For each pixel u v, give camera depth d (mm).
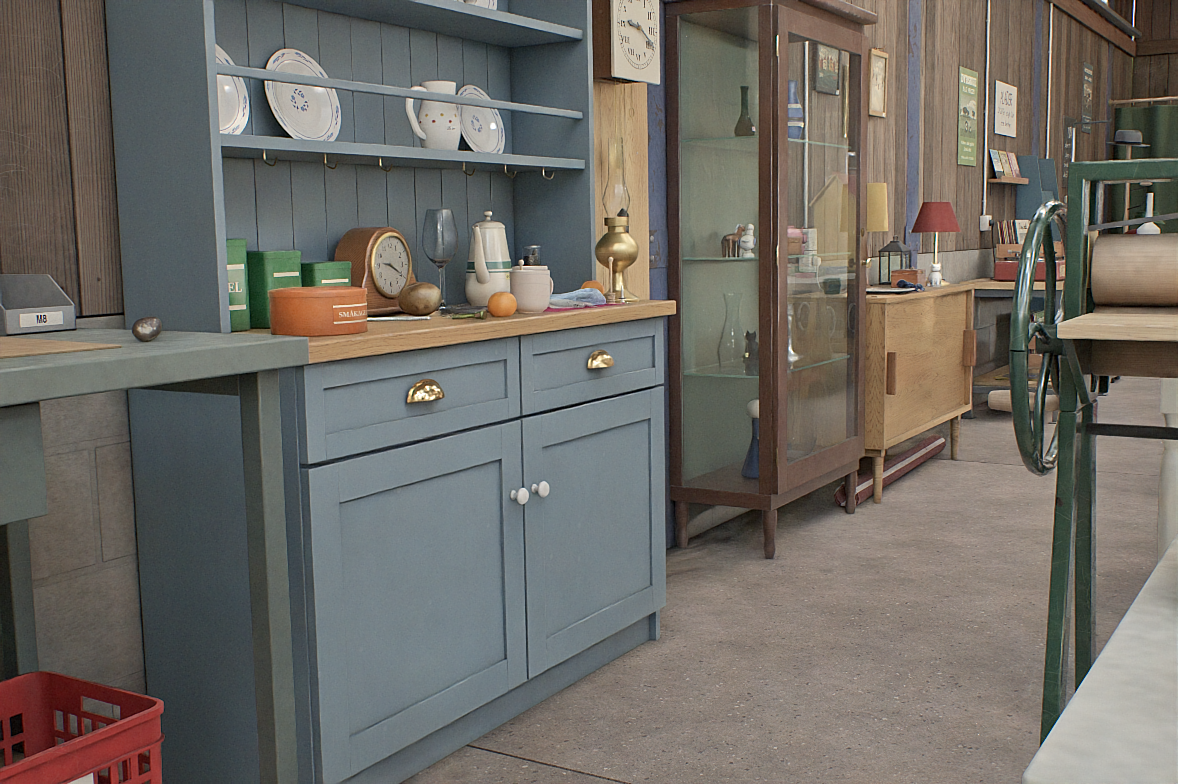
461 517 2514
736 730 2673
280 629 1790
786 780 2426
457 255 3141
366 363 2242
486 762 2534
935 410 5369
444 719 2488
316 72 2672
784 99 3884
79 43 2229
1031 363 7497
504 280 3023
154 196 2251
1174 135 10347
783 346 3975
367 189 2850
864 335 4604
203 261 2206
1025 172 7943
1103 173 1563
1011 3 7668
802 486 4229
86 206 2258
